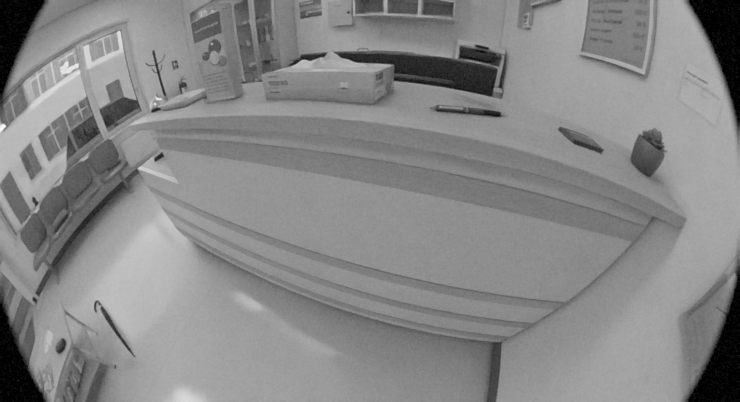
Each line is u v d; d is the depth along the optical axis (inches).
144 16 53.80
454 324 30.64
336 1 66.91
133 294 38.27
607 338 10.33
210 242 43.20
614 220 10.60
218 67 14.19
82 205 44.92
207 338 35.27
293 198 21.16
